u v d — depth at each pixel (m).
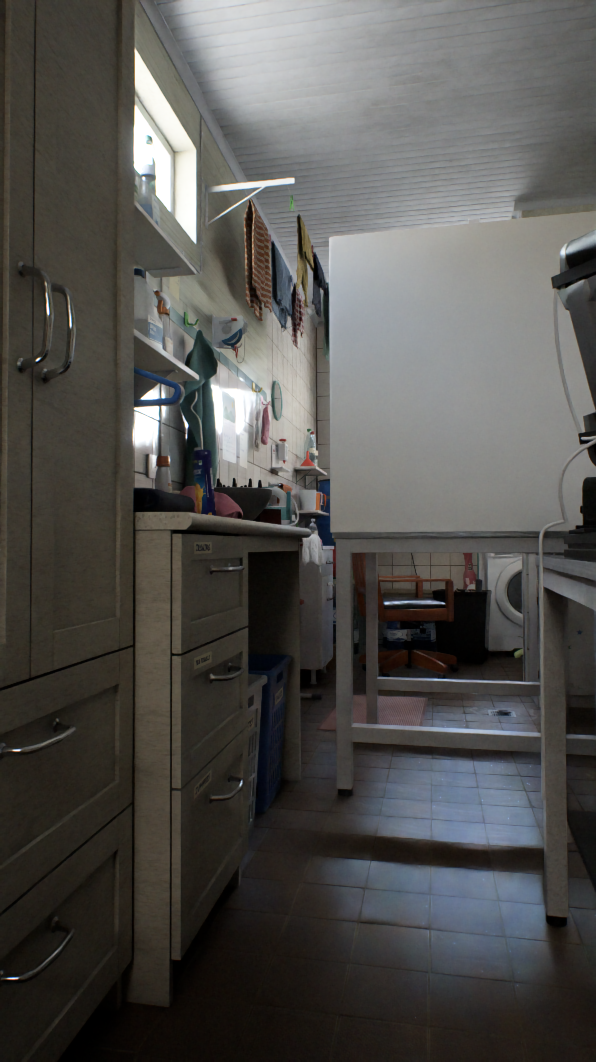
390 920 1.529
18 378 0.917
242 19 2.541
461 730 2.245
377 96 2.977
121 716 1.210
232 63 2.772
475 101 3.012
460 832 1.998
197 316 2.983
